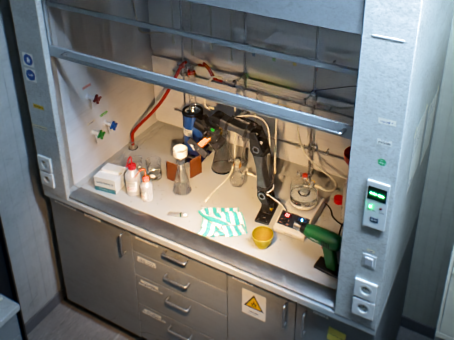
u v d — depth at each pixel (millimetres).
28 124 2846
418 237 2945
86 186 2927
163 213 2740
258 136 2607
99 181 2871
